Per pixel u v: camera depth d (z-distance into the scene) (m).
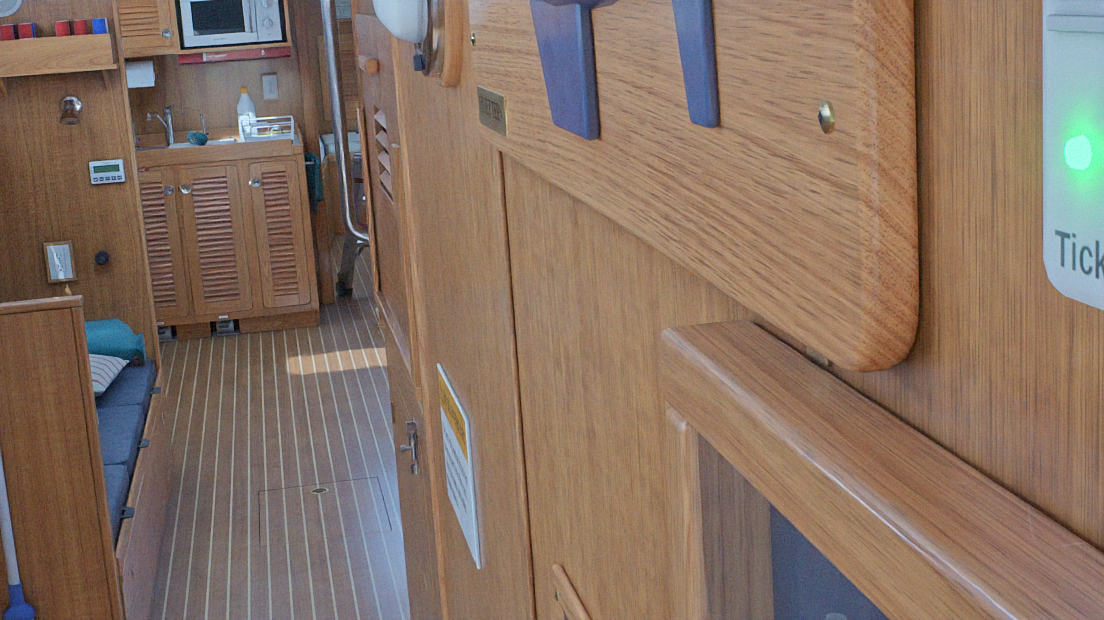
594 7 0.584
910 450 0.341
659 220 0.524
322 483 5.311
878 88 0.337
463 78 1.093
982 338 0.323
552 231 0.808
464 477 1.333
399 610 4.196
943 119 0.330
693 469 0.460
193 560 4.670
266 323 7.726
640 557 0.677
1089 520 0.287
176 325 7.644
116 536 3.797
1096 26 0.203
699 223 0.475
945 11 0.324
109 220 5.372
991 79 0.307
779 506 0.371
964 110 0.320
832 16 0.348
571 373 0.796
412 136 1.512
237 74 7.992
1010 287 0.308
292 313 7.741
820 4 0.355
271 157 7.513
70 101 5.207
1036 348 0.300
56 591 3.590
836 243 0.361
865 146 0.341
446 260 1.326
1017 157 0.300
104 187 5.348
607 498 0.737
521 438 0.986
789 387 0.397
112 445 4.395
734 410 0.400
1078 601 0.258
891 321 0.349
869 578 0.316
